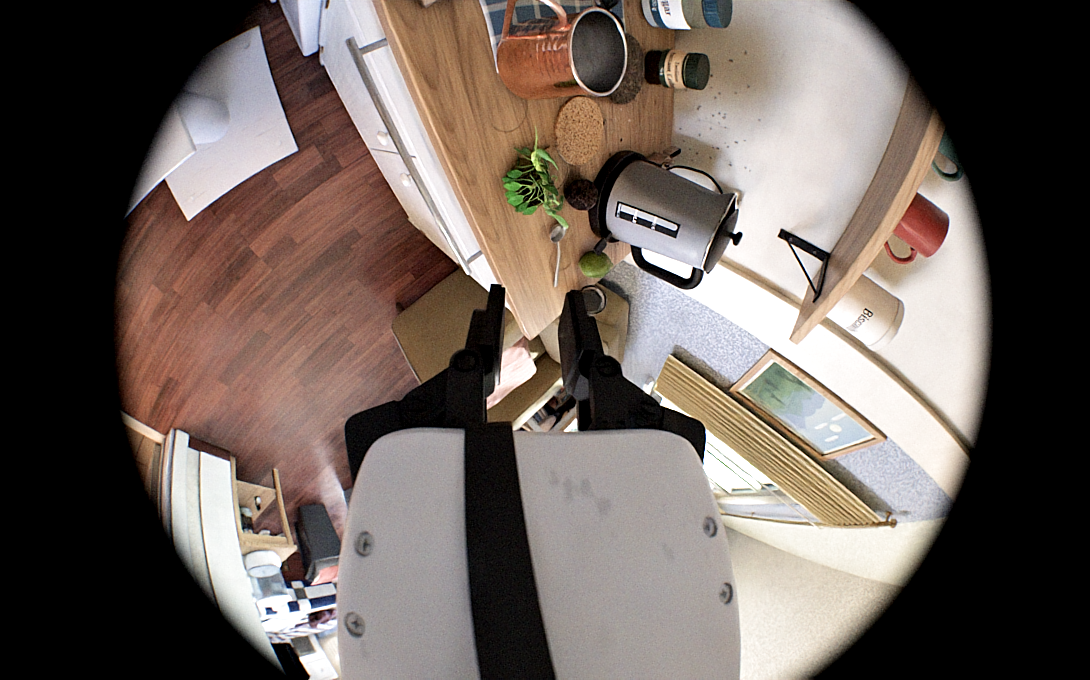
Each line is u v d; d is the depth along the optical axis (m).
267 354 0.766
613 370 0.096
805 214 0.380
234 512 0.549
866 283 0.279
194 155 0.284
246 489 0.719
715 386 0.999
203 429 0.581
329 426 1.156
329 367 1.024
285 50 0.327
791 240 0.434
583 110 0.302
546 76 0.185
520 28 0.166
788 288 0.509
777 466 0.857
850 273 0.248
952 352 0.187
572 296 0.121
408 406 0.077
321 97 0.503
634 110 0.368
